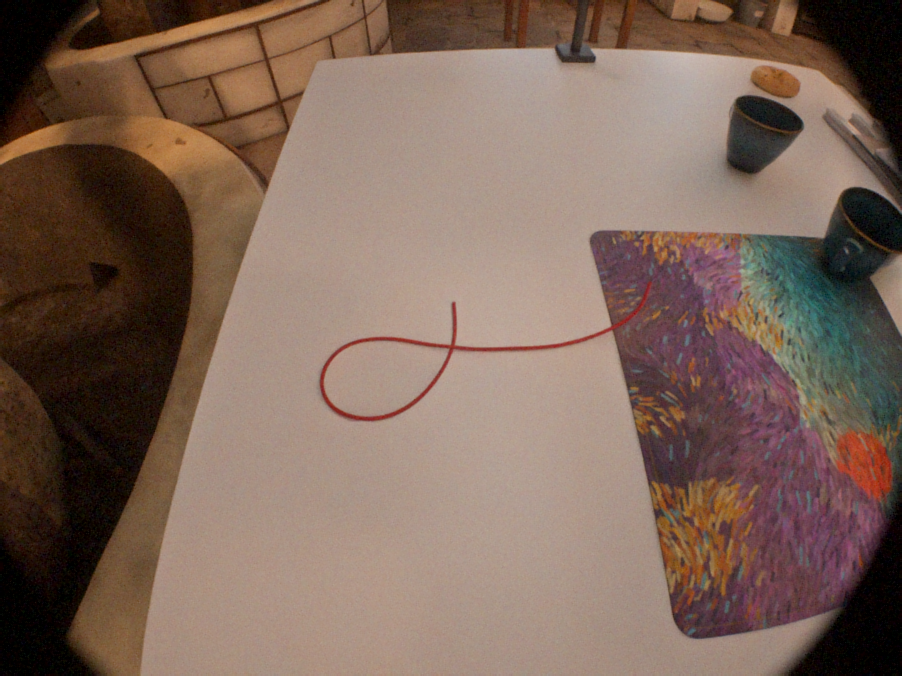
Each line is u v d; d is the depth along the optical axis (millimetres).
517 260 425
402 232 455
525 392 341
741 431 311
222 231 873
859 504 269
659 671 227
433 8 3384
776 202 470
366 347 371
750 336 360
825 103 634
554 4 3388
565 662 235
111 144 1157
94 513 986
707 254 419
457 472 306
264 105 2095
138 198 1172
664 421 319
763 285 393
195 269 822
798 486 283
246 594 262
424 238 449
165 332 1306
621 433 318
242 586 265
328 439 324
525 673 233
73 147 1197
